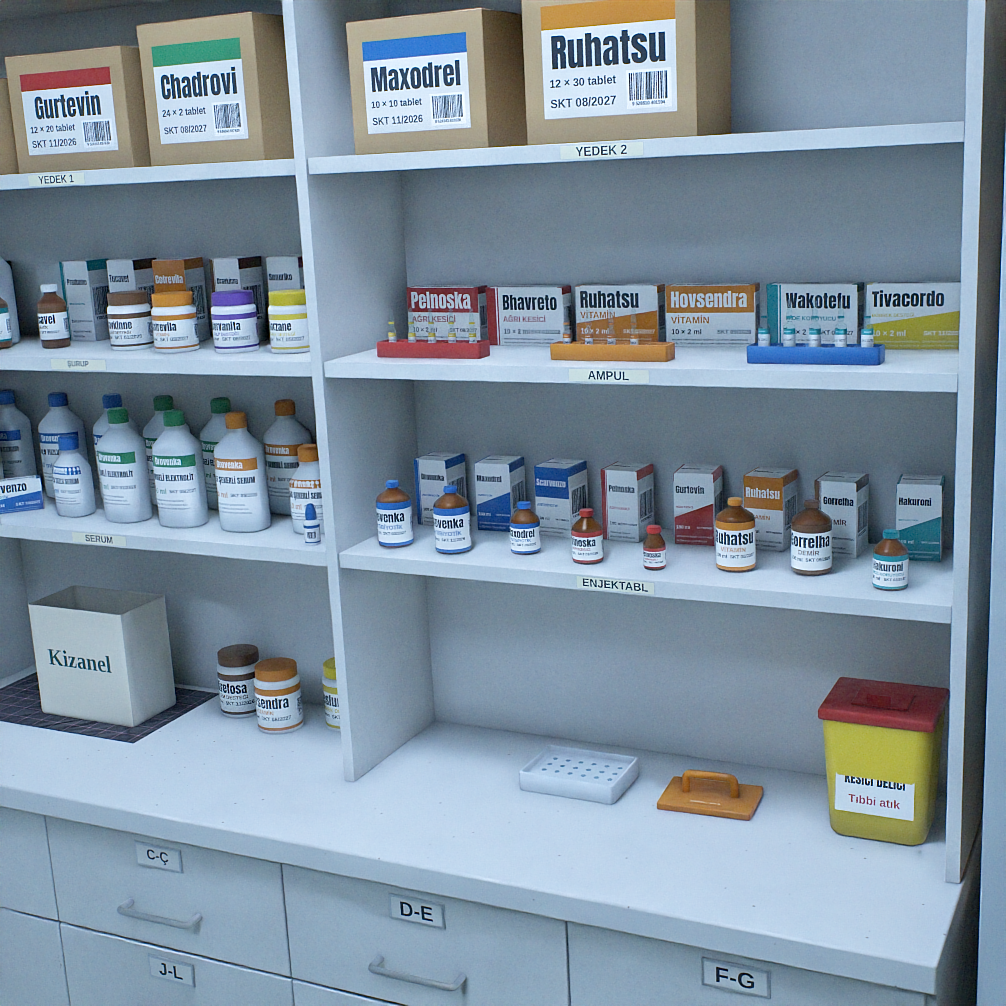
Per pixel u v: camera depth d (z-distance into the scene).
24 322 2.561
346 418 2.064
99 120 2.127
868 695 1.854
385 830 1.986
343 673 2.107
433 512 2.030
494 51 1.858
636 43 1.741
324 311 1.996
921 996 1.626
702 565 1.912
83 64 2.116
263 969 2.069
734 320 1.929
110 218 2.423
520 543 1.998
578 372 1.832
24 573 2.708
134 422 2.461
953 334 1.811
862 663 2.023
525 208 2.086
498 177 2.093
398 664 2.246
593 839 1.930
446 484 2.163
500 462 2.122
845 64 1.845
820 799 2.014
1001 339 1.470
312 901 1.997
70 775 2.224
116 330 2.240
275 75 2.013
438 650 2.335
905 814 1.848
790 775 2.096
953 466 1.904
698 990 1.754
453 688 2.339
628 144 1.733
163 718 2.439
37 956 2.281
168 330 2.175
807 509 1.837
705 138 1.691
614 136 1.781
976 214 1.575
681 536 2.015
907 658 1.993
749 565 1.871
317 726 2.371
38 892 2.244
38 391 2.585
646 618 2.155
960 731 1.719
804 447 1.987
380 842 1.952
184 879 2.097
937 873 1.794
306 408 2.337
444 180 2.133
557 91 1.795
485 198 2.110
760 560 1.921
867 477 1.925
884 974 1.623
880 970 1.624
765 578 1.839
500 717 2.312
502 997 1.890
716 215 1.965
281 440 2.273
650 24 1.730
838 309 1.862
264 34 1.987
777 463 2.009
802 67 1.869
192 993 2.145
